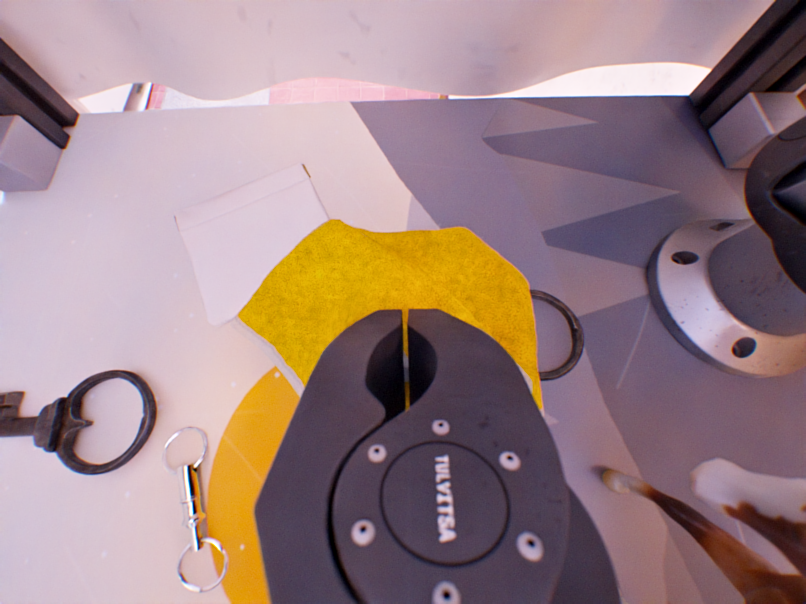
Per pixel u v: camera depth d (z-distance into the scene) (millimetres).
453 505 60
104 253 226
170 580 163
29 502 174
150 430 179
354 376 95
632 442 183
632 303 211
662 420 187
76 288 217
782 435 183
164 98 1434
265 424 188
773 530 65
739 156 236
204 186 245
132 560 165
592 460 180
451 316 140
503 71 254
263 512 60
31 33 228
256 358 201
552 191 241
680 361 198
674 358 199
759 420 186
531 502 60
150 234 231
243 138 260
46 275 221
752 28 220
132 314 211
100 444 184
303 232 219
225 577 163
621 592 159
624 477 161
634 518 170
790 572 161
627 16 246
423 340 119
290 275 193
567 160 250
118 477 179
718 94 255
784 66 209
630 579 161
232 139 260
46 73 253
